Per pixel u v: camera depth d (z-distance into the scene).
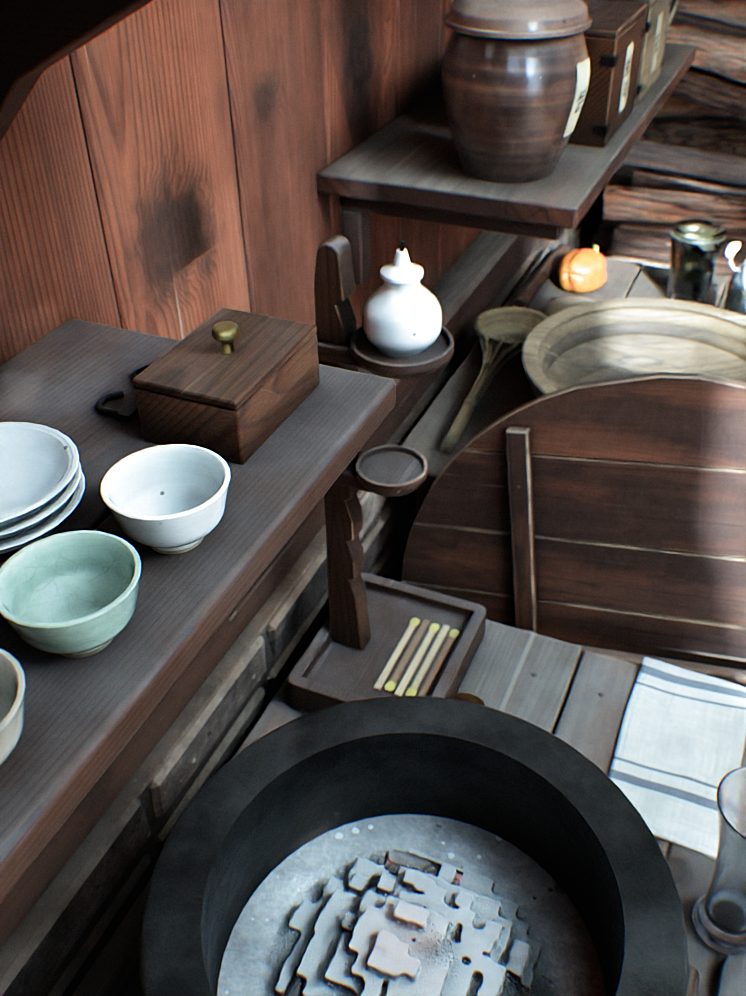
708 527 1.137
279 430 0.639
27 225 0.707
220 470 0.542
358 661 1.111
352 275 0.867
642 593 1.211
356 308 1.303
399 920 0.715
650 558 1.185
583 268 1.657
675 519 1.149
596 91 1.127
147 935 0.645
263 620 1.101
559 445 1.167
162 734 0.954
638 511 1.164
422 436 1.355
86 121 0.742
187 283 0.917
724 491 1.109
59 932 0.833
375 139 1.199
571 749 0.761
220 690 1.021
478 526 1.264
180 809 0.998
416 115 1.279
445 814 0.841
